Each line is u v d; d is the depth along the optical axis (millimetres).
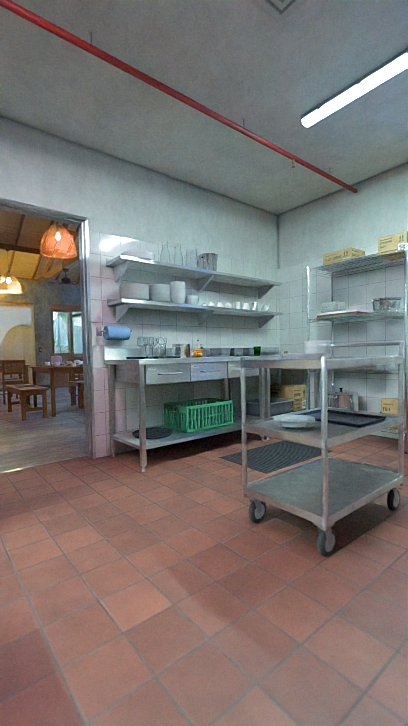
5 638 1134
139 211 3347
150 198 3420
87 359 3096
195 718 872
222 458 3019
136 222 3329
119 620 1200
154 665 1024
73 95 2420
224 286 4044
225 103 2530
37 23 1777
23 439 3893
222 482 2463
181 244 3658
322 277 4141
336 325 4027
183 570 1470
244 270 4244
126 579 1419
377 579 1385
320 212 4126
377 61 2191
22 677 994
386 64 2187
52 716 885
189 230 3720
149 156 3184
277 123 2764
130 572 1465
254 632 1136
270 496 1707
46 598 1318
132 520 1926
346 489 1818
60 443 3676
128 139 2926
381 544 1634
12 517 1994
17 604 1289
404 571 1431
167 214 3545
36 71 2210
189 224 3719
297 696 922
